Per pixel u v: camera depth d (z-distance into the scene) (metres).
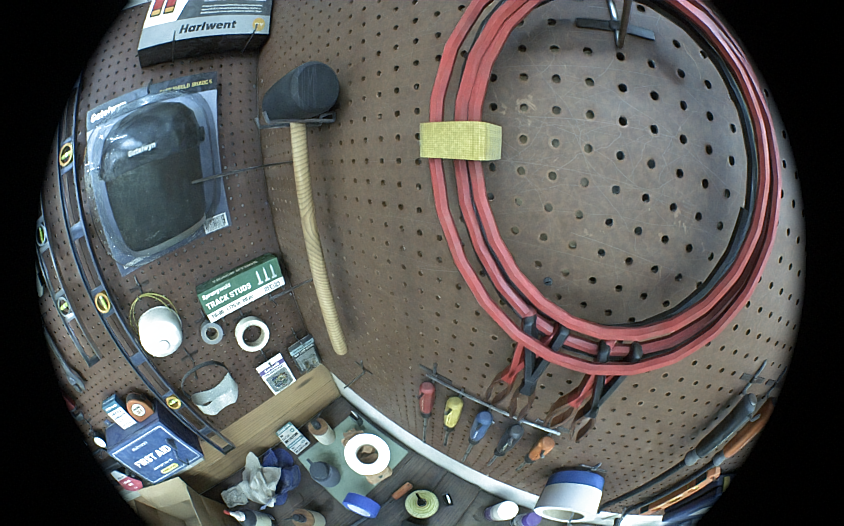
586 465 0.222
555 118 0.138
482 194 0.146
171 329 0.307
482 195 0.146
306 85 0.190
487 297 0.160
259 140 0.451
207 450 0.385
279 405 0.655
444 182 0.151
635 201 0.122
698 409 0.095
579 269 0.168
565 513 0.189
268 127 0.228
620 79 0.094
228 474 0.434
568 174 0.149
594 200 0.143
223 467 0.423
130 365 0.201
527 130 0.154
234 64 0.315
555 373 0.214
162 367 0.308
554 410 0.168
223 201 0.416
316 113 0.218
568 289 0.180
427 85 0.185
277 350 0.630
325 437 0.670
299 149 0.253
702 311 0.067
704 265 0.092
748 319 0.055
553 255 0.179
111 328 0.173
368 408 0.771
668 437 0.123
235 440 0.490
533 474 0.312
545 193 0.166
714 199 0.074
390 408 0.548
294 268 0.555
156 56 0.131
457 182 0.150
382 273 0.327
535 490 0.334
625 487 0.174
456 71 0.164
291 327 0.664
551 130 0.143
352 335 0.480
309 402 0.776
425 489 0.555
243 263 0.501
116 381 0.167
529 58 0.127
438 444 0.483
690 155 0.080
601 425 0.191
